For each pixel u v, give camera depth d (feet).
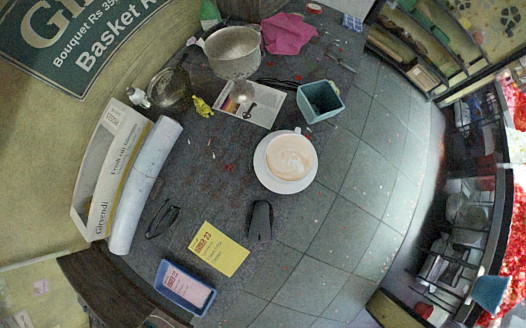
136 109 1.332
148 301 1.234
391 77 4.258
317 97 1.240
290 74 1.351
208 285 1.074
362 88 4.164
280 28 1.366
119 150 0.999
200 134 1.291
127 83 1.117
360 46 1.420
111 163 0.960
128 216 1.006
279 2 1.463
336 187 3.848
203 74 1.359
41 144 0.465
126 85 1.120
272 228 1.211
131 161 1.194
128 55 0.922
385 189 3.830
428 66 2.855
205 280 1.147
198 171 1.259
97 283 0.905
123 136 0.982
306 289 3.563
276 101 1.314
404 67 3.915
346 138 3.980
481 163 2.856
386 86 4.200
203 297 1.118
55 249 0.694
